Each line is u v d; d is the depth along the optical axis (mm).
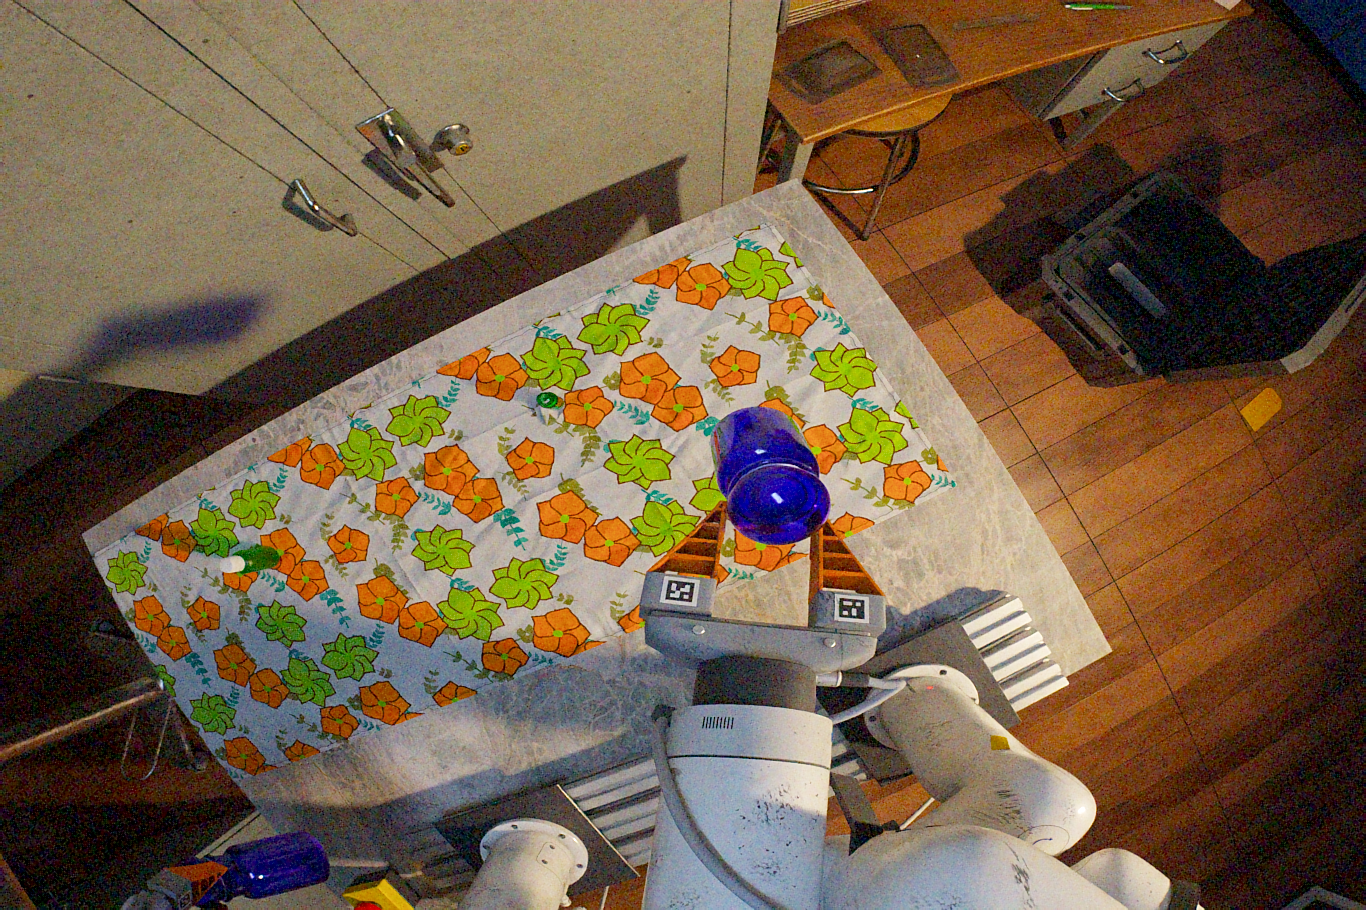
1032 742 1548
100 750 1560
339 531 757
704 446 758
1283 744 1536
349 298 825
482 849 685
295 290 730
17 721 1563
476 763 745
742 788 258
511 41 488
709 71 669
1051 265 1372
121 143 369
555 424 759
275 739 746
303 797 743
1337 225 1601
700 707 293
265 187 521
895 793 1546
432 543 755
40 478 1595
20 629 1576
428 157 603
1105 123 1615
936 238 1603
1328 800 1523
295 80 412
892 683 332
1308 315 1032
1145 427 1580
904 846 222
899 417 758
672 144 817
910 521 754
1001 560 751
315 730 747
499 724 747
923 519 754
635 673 749
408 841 701
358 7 371
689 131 799
